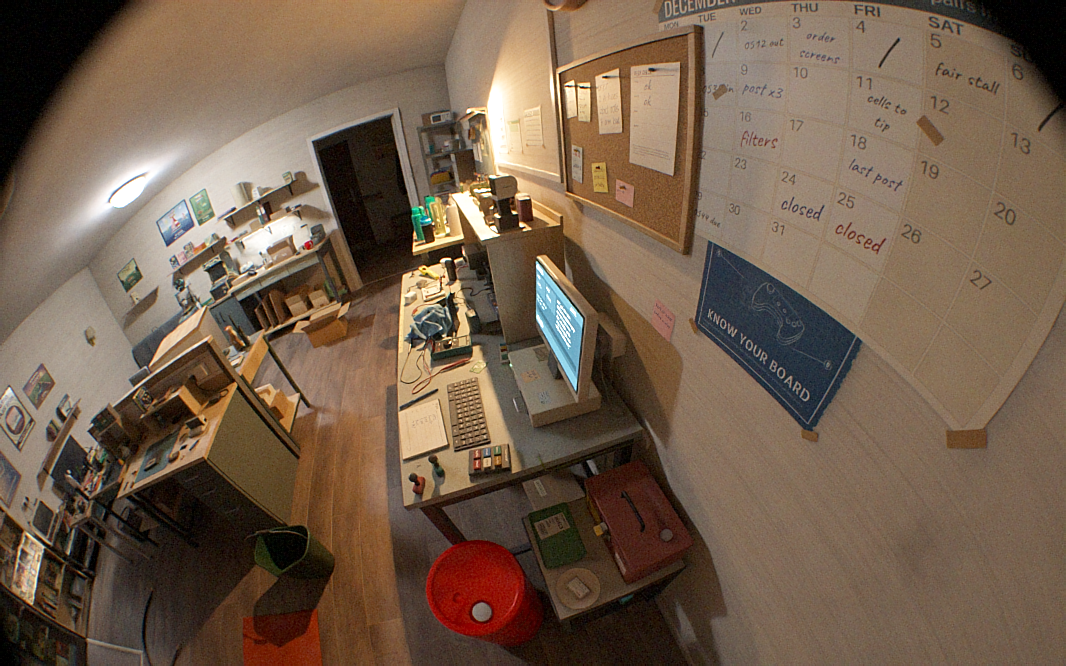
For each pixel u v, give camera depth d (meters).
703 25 0.224
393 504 1.667
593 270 0.944
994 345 0.117
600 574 0.872
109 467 0.924
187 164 1.442
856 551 0.328
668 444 0.845
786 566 0.487
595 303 1.017
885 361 0.252
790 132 0.240
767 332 0.424
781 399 0.435
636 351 0.862
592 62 0.472
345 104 2.131
